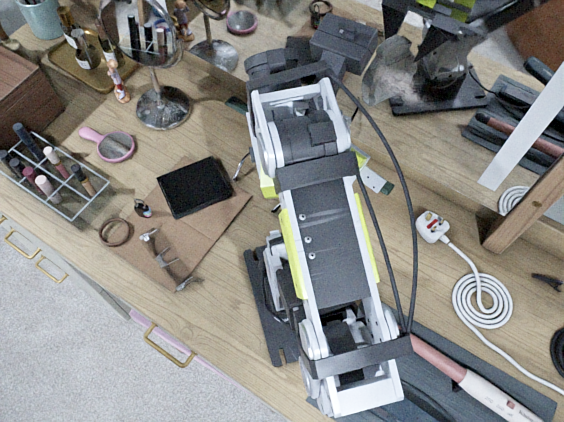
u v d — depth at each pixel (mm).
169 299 833
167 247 861
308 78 818
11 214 911
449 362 749
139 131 1004
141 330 1566
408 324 429
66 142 990
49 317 1585
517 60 573
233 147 986
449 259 871
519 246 883
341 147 438
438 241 888
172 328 810
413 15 608
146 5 790
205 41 909
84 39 1013
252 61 515
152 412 1450
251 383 769
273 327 799
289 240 428
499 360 787
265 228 899
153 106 1012
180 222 899
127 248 873
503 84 608
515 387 765
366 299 449
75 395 1471
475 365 781
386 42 664
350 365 414
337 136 435
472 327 806
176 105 1017
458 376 741
